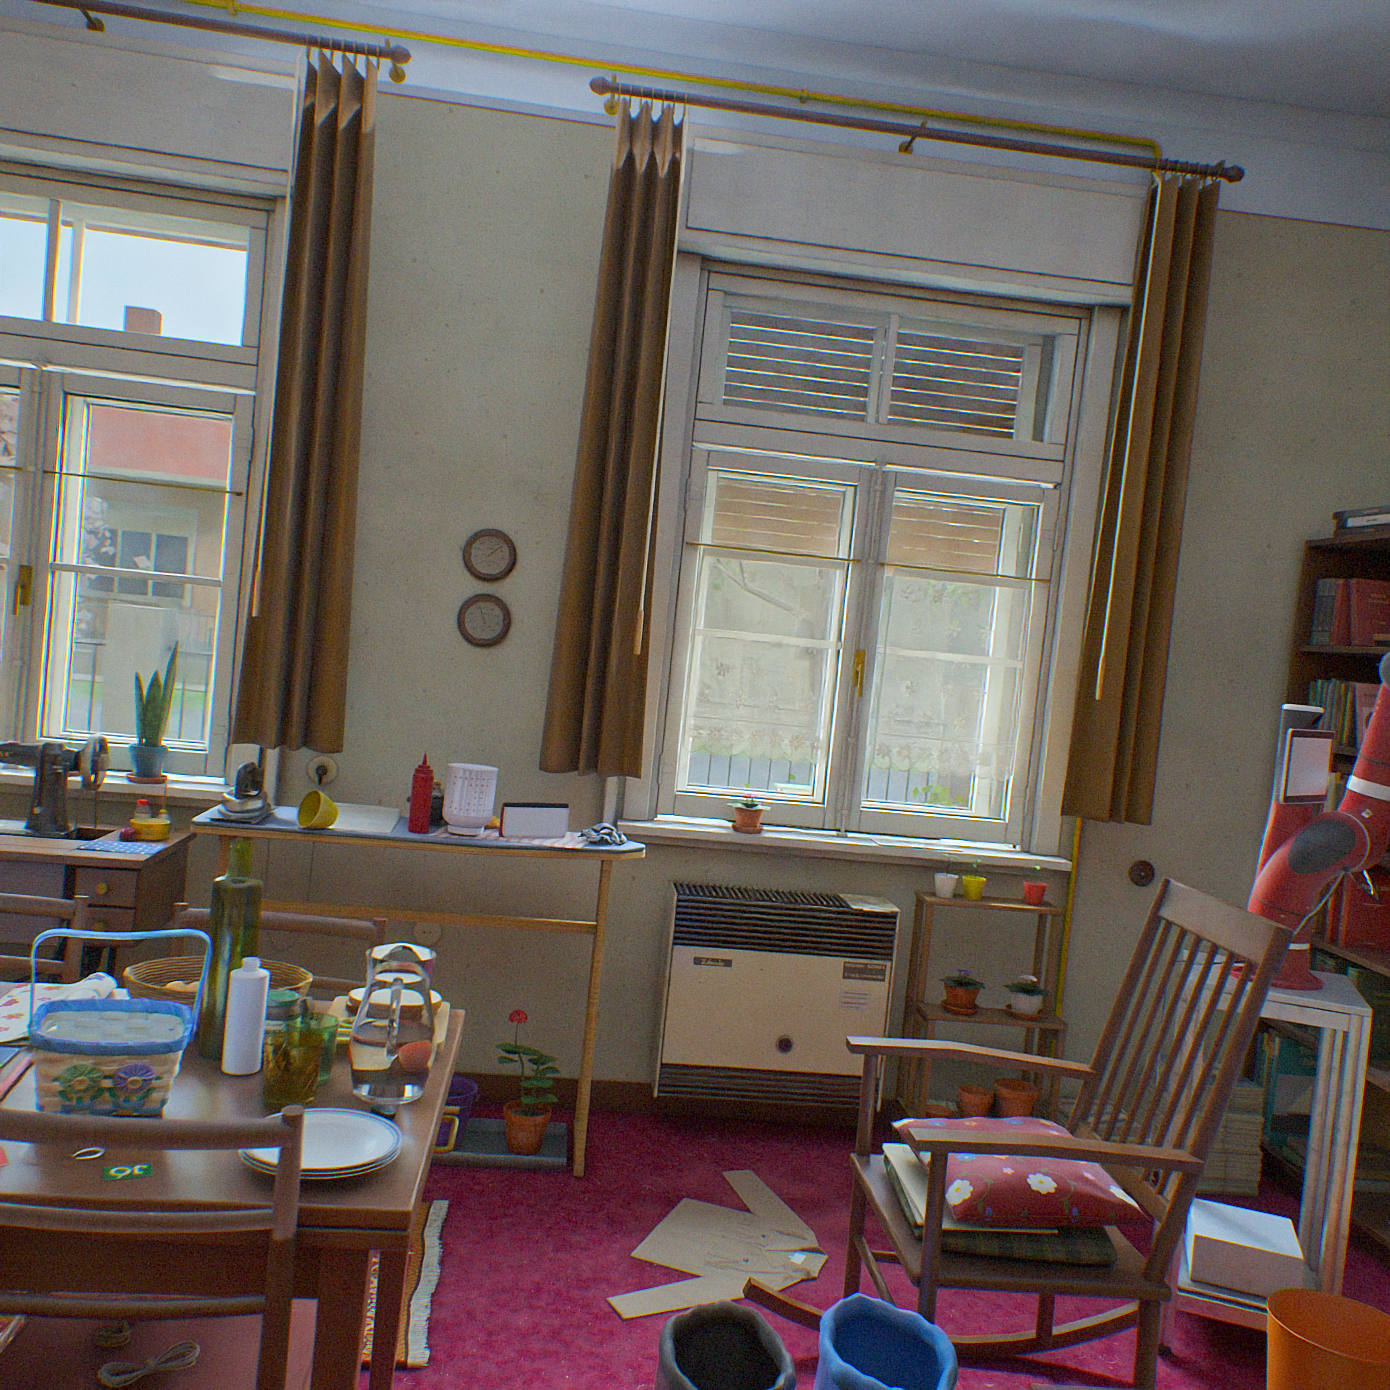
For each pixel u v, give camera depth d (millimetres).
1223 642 4168
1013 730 4130
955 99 3985
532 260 3884
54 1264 1568
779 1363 2026
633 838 3992
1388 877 3832
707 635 4012
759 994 3829
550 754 3722
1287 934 2349
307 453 3692
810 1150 3891
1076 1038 4192
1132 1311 2868
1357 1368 2400
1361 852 2921
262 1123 1463
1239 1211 3126
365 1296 1598
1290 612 4184
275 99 3676
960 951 4137
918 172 3870
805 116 3719
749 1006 3828
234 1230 1472
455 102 3836
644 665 3779
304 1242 1532
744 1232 3296
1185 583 4144
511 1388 2557
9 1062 1889
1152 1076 4125
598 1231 3240
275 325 3807
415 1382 2547
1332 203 4122
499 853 3475
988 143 3778
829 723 4069
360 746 3911
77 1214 1446
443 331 3869
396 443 3873
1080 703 3959
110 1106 1705
